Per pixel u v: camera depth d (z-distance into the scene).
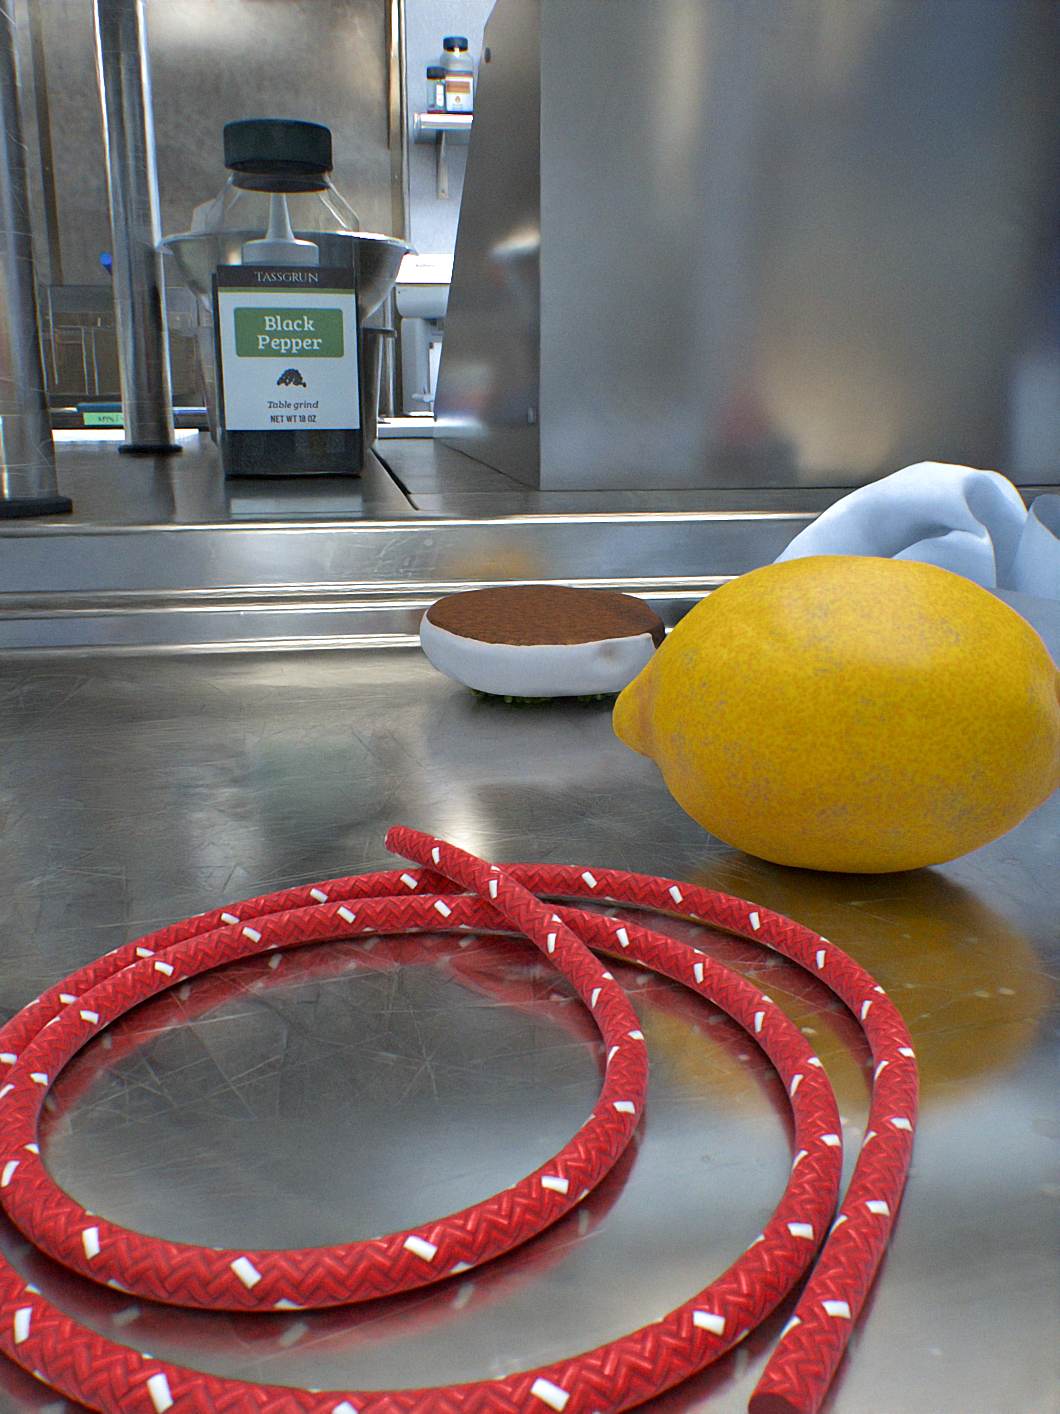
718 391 0.680
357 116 3.243
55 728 0.400
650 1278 0.155
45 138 3.130
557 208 0.641
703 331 0.670
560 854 0.294
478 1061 0.205
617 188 0.644
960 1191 0.172
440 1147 0.182
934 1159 0.179
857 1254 0.149
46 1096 0.194
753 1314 0.142
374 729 0.399
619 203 0.646
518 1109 0.191
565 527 0.563
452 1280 0.155
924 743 0.246
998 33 0.657
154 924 0.256
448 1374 0.140
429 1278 0.151
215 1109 0.191
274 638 0.523
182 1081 0.198
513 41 0.698
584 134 0.634
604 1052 0.207
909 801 0.250
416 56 3.233
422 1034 0.213
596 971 0.220
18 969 0.236
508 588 0.482
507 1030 0.214
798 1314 0.140
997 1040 0.211
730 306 0.669
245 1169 0.176
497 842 0.302
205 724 0.405
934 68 0.656
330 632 0.526
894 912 0.262
